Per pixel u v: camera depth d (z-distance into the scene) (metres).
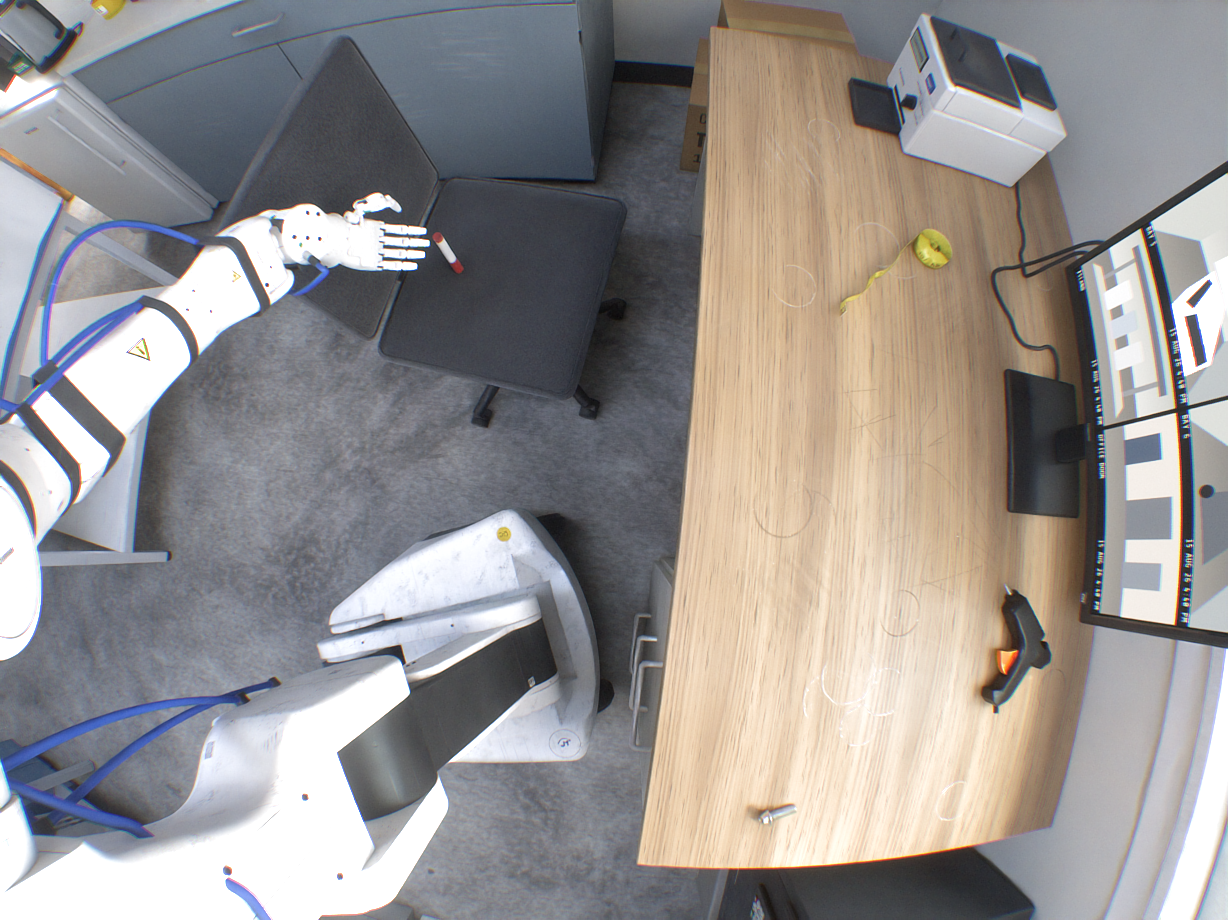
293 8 0.719
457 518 1.371
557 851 1.234
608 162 1.506
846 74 0.711
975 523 0.606
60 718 1.301
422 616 1.043
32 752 0.141
